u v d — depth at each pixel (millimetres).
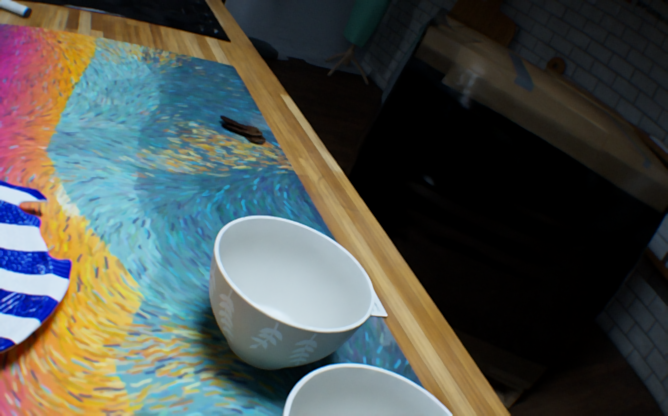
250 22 4357
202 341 399
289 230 441
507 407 1932
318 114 3696
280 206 609
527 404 2013
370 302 395
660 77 2644
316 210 635
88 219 452
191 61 868
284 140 761
